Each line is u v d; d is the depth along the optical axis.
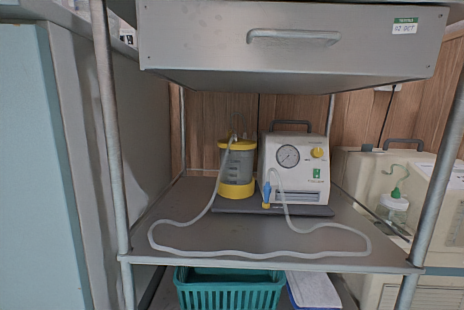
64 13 0.289
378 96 0.744
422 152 0.676
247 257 0.359
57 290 0.351
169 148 0.783
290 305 0.530
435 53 0.271
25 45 0.258
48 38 0.274
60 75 0.291
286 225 0.464
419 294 0.534
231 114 0.770
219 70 0.284
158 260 0.353
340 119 0.767
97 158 0.375
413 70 0.276
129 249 0.361
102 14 0.269
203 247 0.381
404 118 0.761
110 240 0.425
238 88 0.545
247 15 0.264
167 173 0.770
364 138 0.782
